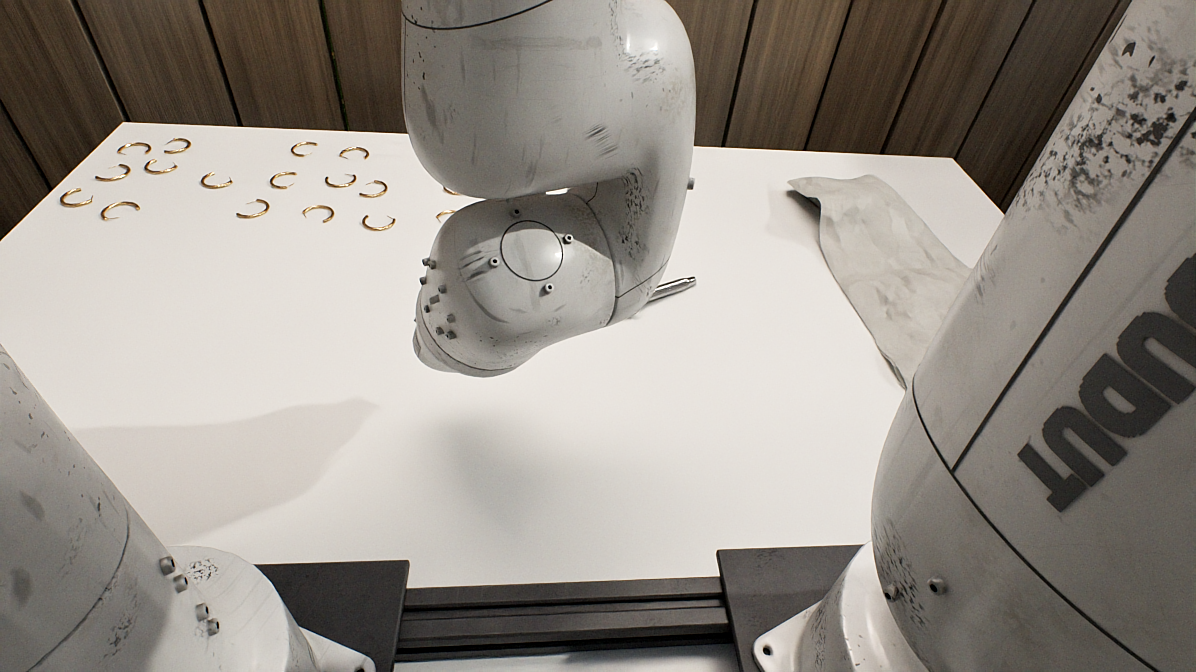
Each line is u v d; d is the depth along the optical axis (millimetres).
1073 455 88
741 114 1021
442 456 470
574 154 248
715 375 554
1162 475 78
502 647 366
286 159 746
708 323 603
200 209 661
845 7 926
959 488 110
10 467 145
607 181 306
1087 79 87
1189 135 70
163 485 433
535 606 372
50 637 168
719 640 384
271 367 517
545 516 442
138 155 724
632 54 242
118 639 190
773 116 1031
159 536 407
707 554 432
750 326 605
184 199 671
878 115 1063
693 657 383
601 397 525
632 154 265
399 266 623
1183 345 73
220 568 287
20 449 148
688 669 378
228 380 503
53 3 784
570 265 295
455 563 412
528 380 531
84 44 820
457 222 289
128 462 443
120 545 189
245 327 546
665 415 517
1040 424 92
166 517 417
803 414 531
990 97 1065
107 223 631
